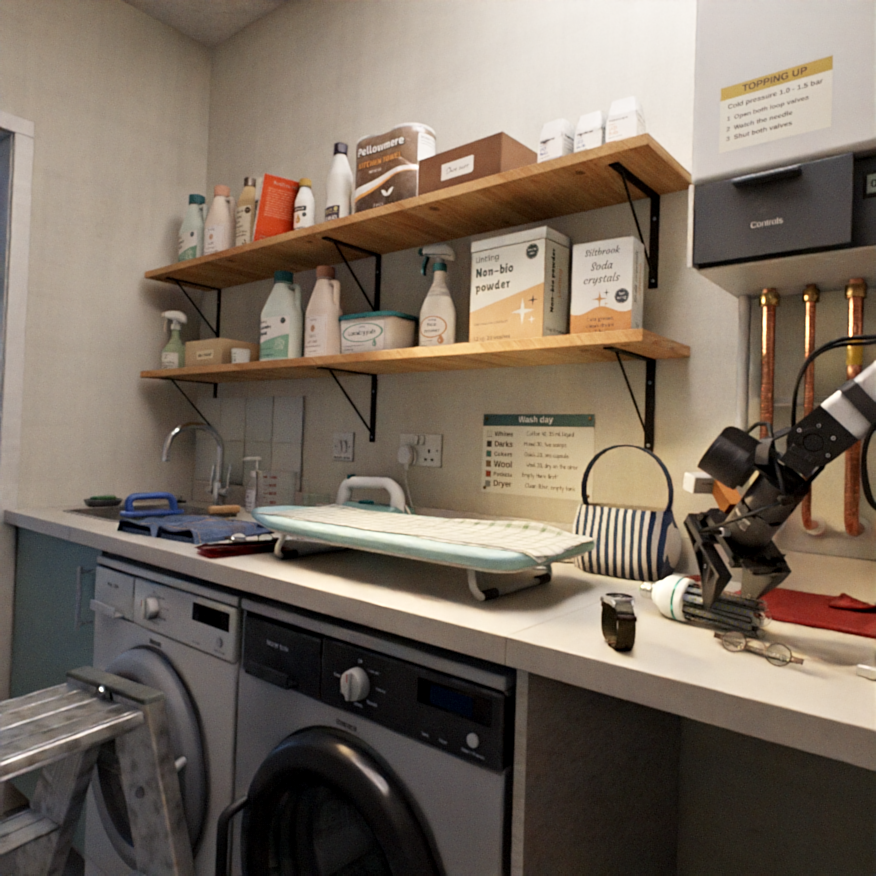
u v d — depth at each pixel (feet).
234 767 4.127
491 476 5.312
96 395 7.201
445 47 5.794
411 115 6.022
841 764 3.740
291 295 6.297
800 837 3.855
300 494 6.736
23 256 6.601
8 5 6.516
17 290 6.564
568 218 4.964
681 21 4.475
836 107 3.033
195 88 8.049
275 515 4.367
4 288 6.521
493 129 5.433
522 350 4.287
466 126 5.613
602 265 4.194
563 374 4.943
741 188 3.282
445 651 3.189
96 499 6.907
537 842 2.930
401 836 3.043
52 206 6.841
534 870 2.913
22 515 6.187
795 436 2.597
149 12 7.548
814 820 3.814
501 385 5.292
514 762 2.881
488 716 2.893
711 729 4.187
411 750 3.189
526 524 3.935
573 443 4.862
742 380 3.989
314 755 3.416
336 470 6.486
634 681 2.420
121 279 7.392
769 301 3.791
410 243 5.811
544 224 5.094
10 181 6.546
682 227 4.419
